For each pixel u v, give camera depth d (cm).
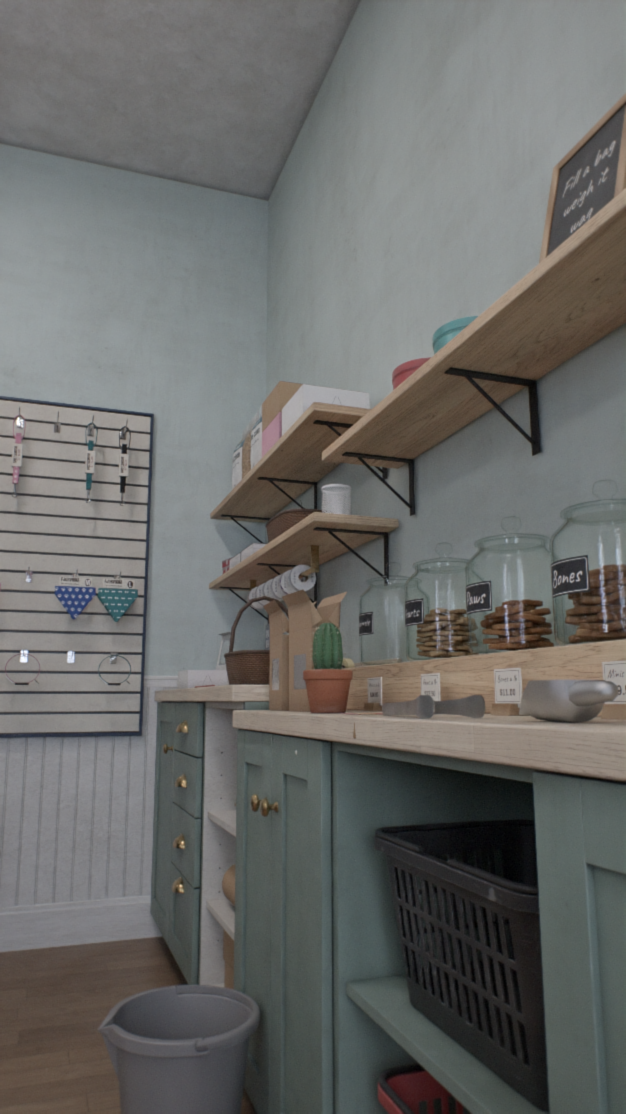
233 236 356.8
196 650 318.7
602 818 64.5
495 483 164.9
